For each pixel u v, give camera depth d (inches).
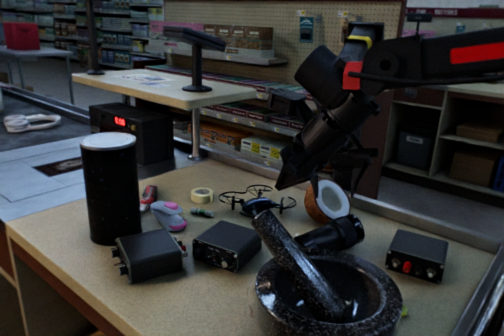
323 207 34.71
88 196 30.30
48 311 39.35
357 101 21.50
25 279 36.79
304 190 43.02
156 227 34.24
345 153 40.55
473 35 18.09
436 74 19.17
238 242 29.19
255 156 103.06
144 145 47.51
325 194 37.08
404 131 139.86
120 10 365.69
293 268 21.42
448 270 29.93
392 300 20.16
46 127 61.01
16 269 35.94
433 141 136.24
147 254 27.27
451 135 129.20
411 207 121.85
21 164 46.89
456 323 24.59
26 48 179.71
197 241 29.32
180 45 116.00
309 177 23.25
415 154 139.83
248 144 104.10
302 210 38.44
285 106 23.43
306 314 22.34
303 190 43.01
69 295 28.88
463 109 143.74
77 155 50.61
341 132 22.18
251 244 29.52
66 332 41.50
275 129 97.54
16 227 33.30
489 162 124.43
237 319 24.16
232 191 38.73
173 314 24.34
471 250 32.76
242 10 108.50
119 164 29.33
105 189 29.57
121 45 373.27
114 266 28.72
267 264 22.70
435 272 28.02
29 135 57.85
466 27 183.11
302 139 23.55
